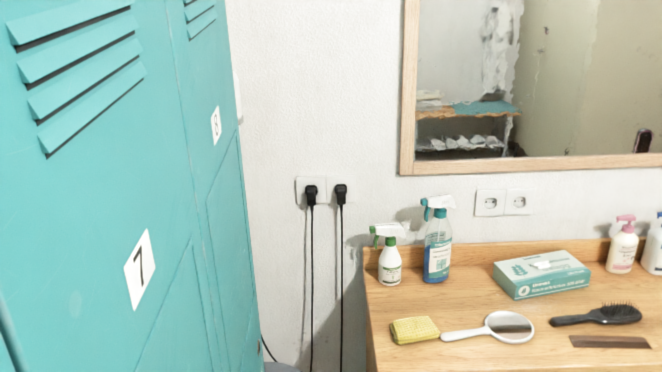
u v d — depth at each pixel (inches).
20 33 8.67
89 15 11.23
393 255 56.16
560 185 57.71
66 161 10.24
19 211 8.61
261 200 57.88
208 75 23.44
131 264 13.37
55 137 9.68
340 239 60.20
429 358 47.47
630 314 50.71
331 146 55.28
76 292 10.45
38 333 9.04
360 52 51.12
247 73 51.81
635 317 50.52
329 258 61.29
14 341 8.42
